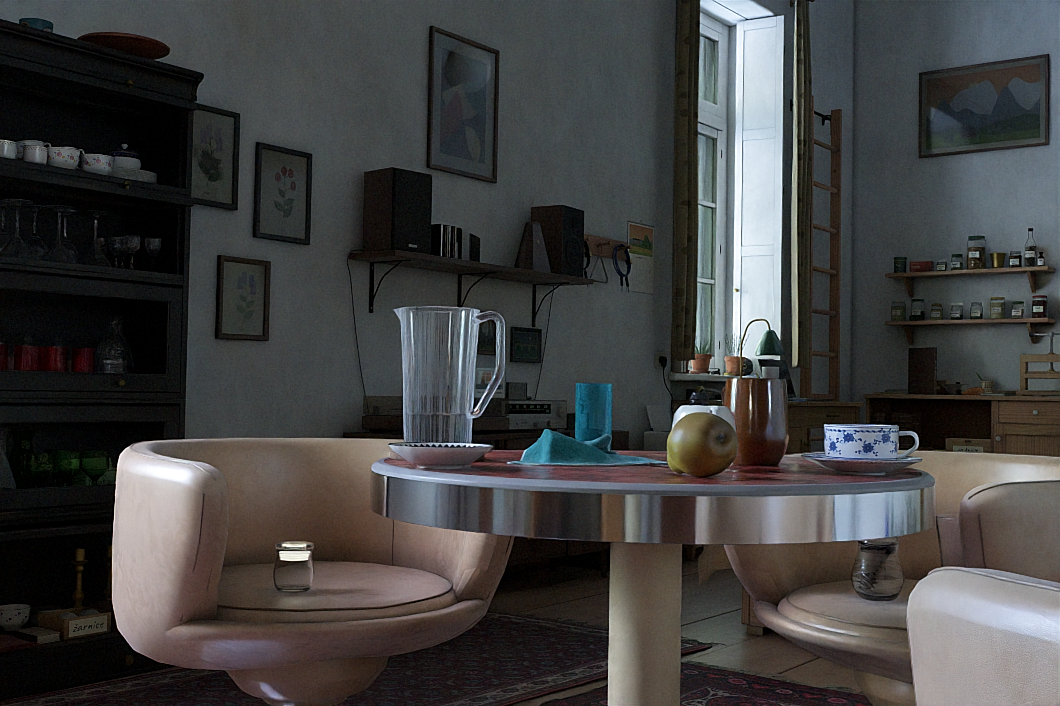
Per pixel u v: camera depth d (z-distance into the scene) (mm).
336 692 2101
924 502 1439
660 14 6138
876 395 7531
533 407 4695
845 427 1493
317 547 2442
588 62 5618
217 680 3164
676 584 1612
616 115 5805
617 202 5806
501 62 5099
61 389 3138
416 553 2390
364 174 4393
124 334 3606
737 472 1504
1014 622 743
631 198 5907
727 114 7409
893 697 2007
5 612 3224
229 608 1953
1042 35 7415
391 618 1967
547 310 5348
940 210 7754
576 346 5524
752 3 6986
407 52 4637
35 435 3386
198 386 3849
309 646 1957
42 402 3095
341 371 4348
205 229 3875
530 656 3518
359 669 2105
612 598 1625
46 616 3190
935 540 2337
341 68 4359
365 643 2007
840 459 1465
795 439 6122
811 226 7258
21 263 3052
